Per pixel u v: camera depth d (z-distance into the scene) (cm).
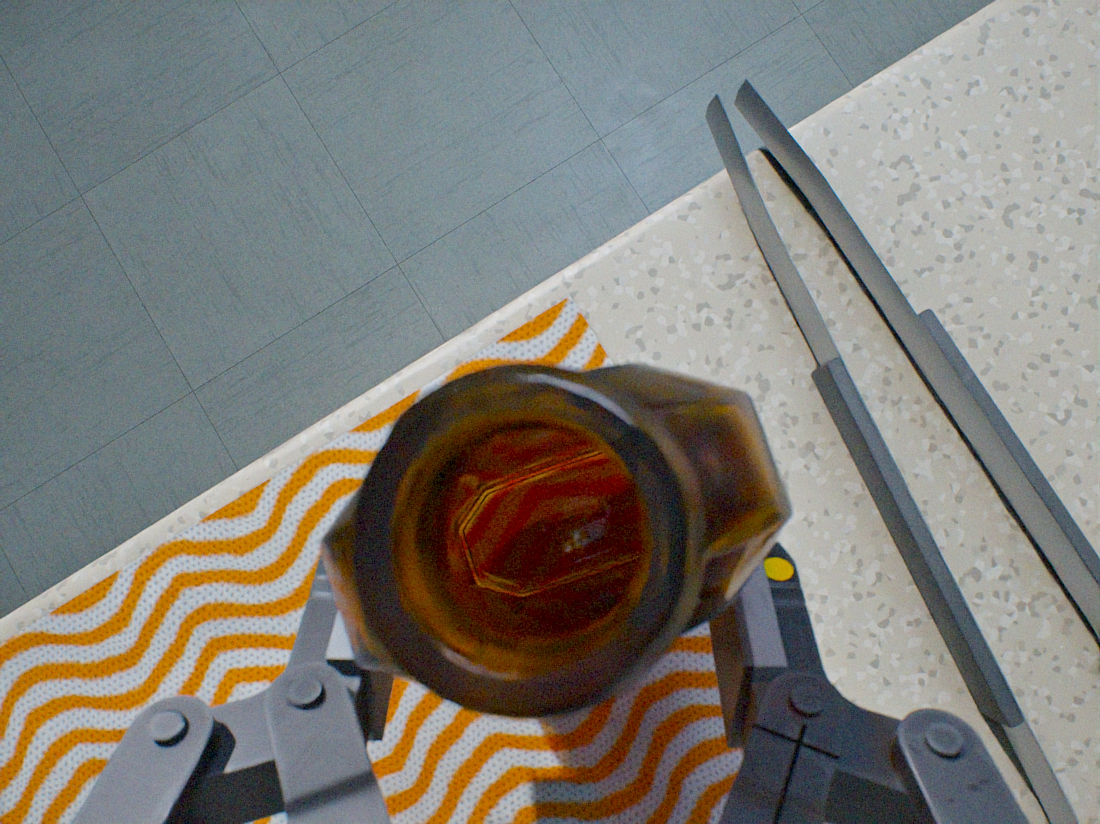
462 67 119.1
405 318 115.8
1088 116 23.2
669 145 116.6
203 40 121.2
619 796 21.8
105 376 116.8
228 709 13.9
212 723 13.1
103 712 22.6
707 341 23.0
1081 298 22.7
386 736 22.2
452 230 116.7
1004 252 22.9
